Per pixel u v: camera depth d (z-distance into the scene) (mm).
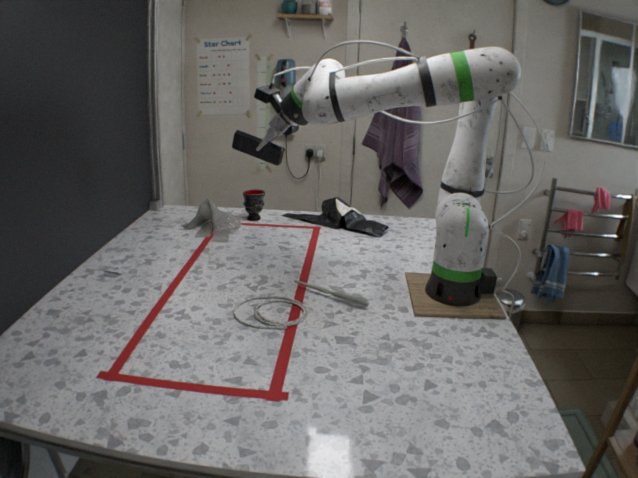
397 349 1014
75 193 1278
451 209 1154
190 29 2299
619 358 2386
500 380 909
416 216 2602
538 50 2190
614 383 2168
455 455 717
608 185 2421
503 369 944
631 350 2457
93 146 1358
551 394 2122
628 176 2386
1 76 867
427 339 1054
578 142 2351
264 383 886
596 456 1235
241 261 1421
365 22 2233
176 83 2302
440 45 2244
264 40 2302
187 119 2490
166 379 874
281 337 1042
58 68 1097
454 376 924
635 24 2023
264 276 1331
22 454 1169
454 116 2377
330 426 782
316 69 1163
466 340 1052
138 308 1122
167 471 707
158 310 1120
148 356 939
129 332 1018
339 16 2228
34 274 1088
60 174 1186
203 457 694
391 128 2317
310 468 689
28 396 767
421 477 673
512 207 2529
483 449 727
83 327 1019
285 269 1381
